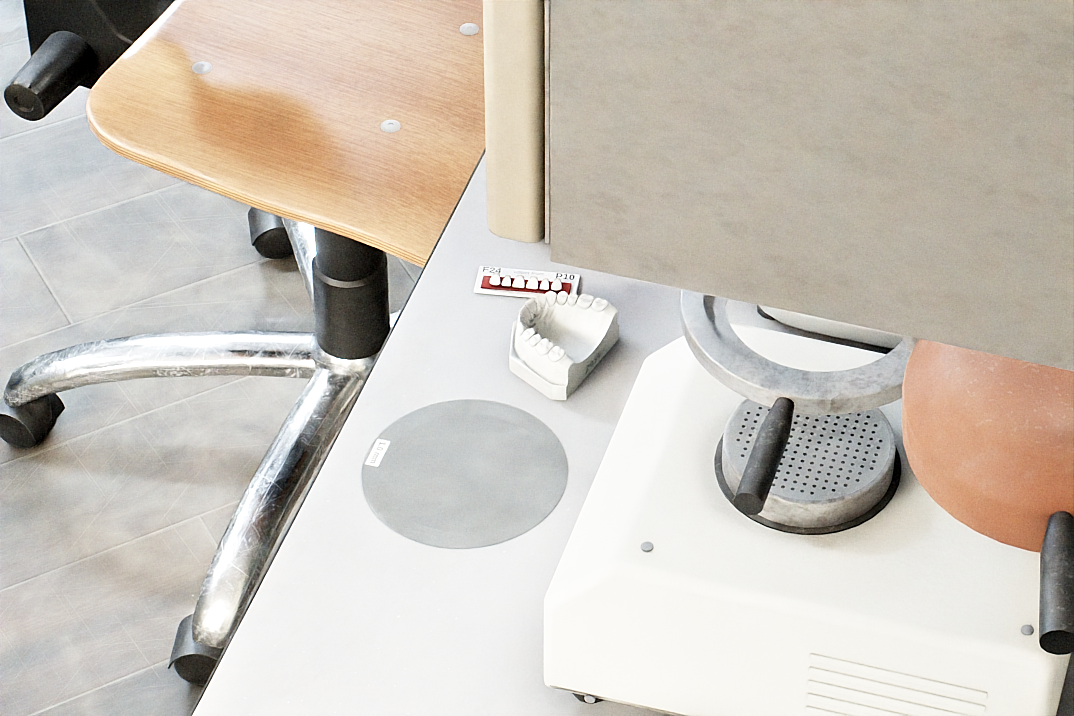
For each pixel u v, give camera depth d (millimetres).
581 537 1817
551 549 1935
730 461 1798
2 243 3339
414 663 1862
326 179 2701
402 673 1856
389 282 3339
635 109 856
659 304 2103
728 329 1727
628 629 1787
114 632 2965
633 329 2083
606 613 1783
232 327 3272
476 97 2807
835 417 1830
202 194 3419
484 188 2175
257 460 3137
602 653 1805
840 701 1785
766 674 1787
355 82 2804
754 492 1632
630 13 835
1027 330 876
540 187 885
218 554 2894
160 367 3047
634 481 1819
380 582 1906
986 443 1520
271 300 3306
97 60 2890
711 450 1831
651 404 1883
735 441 1810
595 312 2053
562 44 847
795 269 880
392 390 2025
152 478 3110
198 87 2781
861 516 1800
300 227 3198
